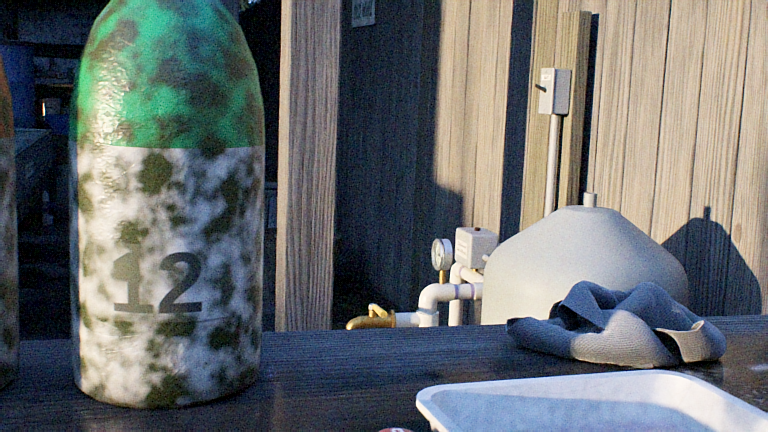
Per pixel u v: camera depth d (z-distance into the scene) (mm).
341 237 4360
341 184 5184
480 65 3053
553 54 2515
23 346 707
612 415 547
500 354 736
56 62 16999
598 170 2263
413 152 3801
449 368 695
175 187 562
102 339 580
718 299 1794
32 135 5931
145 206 561
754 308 1689
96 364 586
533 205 2637
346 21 5030
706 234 1831
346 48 5037
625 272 1550
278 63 7543
